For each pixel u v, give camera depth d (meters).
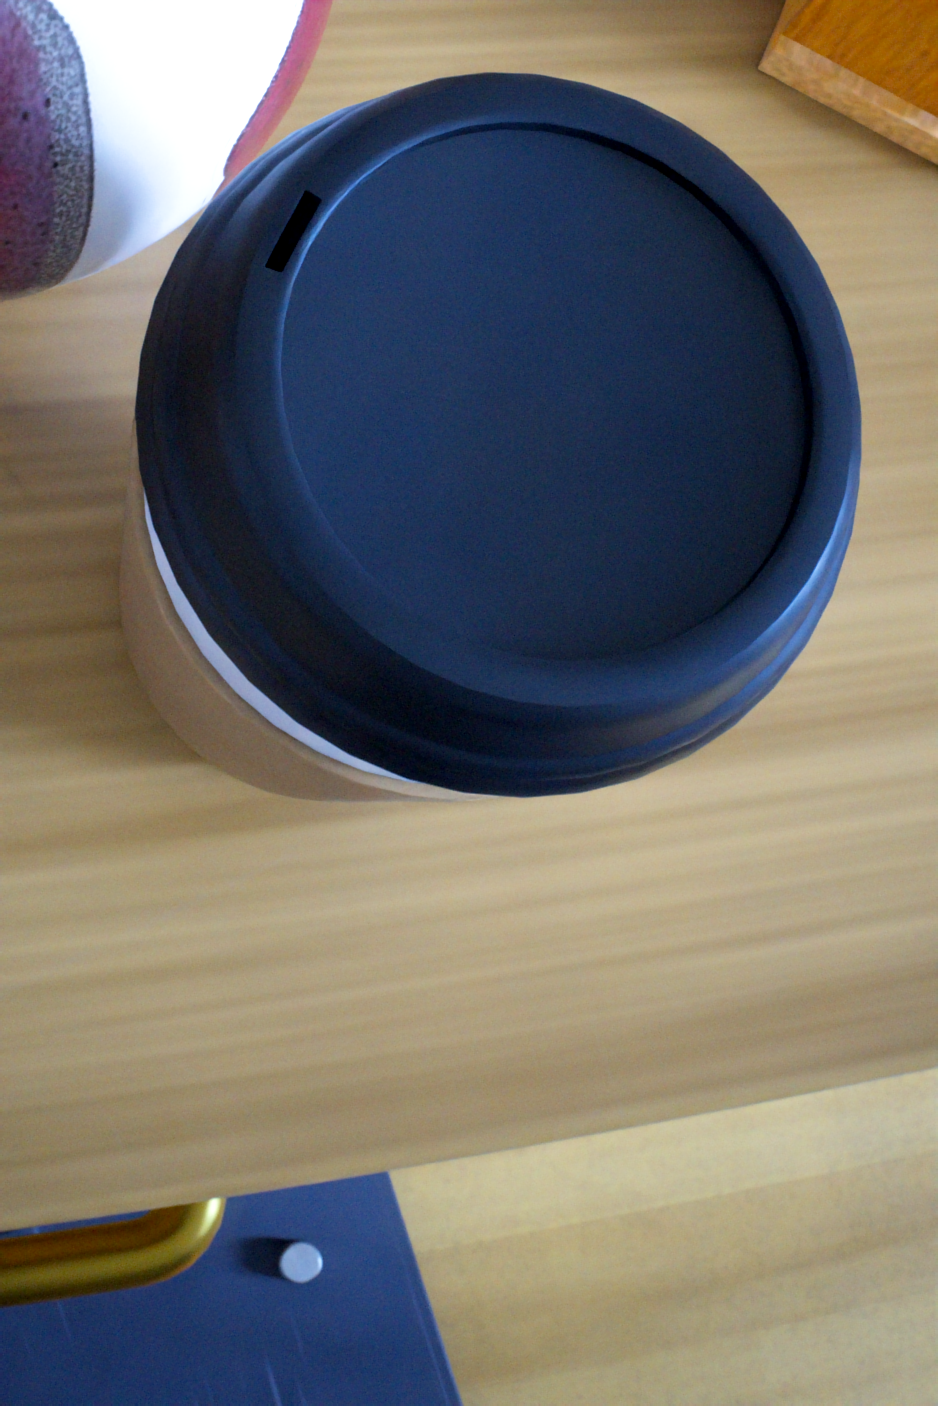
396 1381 0.955
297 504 0.188
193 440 0.194
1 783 0.282
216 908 0.284
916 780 0.311
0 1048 0.273
